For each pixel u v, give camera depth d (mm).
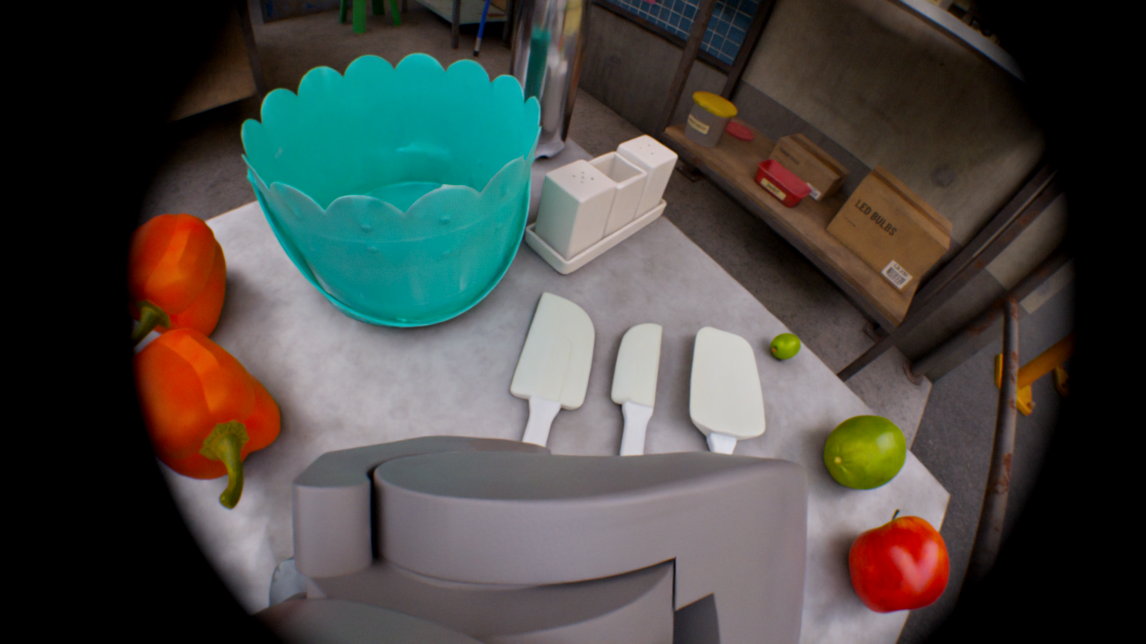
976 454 1039
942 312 1082
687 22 1267
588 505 52
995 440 538
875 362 1178
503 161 325
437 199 190
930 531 192
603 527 52
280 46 1606
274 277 267
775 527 74
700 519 61
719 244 1338
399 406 238
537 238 336
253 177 191
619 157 350
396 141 325
